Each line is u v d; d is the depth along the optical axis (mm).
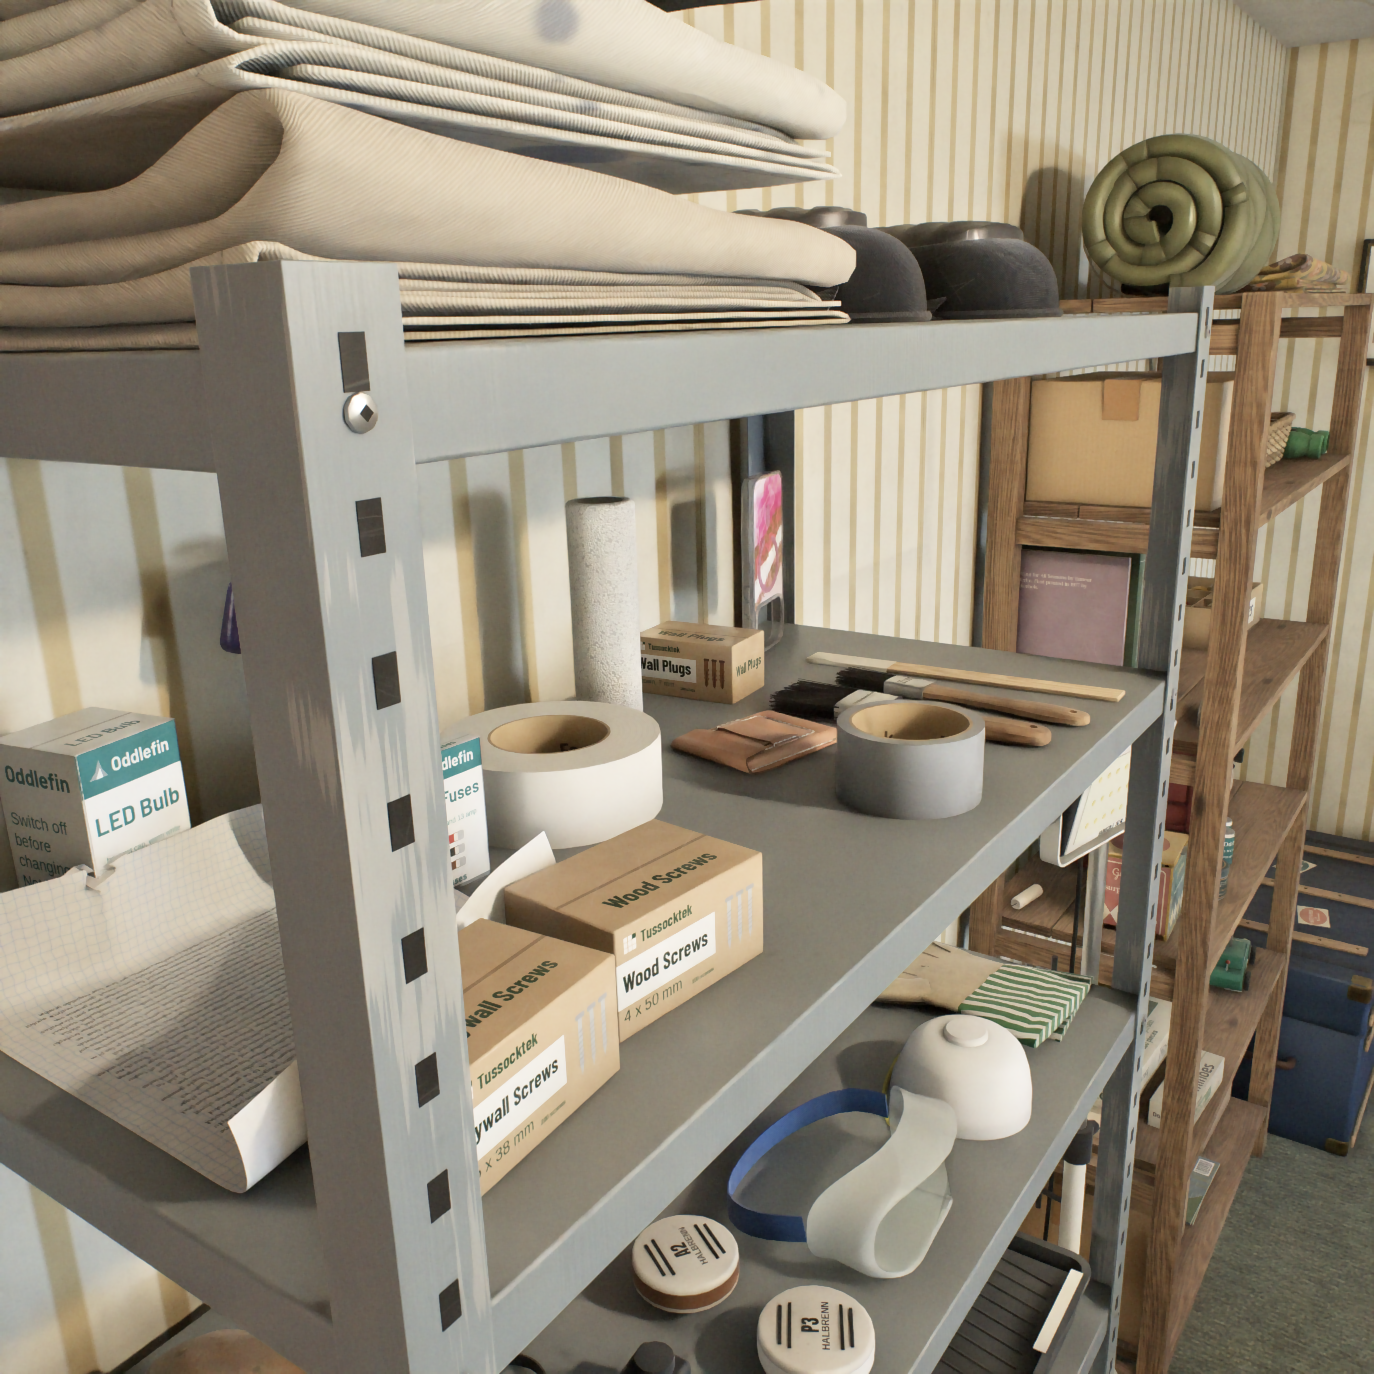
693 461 1187
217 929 656
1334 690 3327
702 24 1100
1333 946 2714
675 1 561
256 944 639
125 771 611
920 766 764
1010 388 1713
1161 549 1054
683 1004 573
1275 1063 2648
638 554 1135
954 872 701
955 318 867
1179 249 1600
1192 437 991
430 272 408
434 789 340
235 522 310
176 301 377
